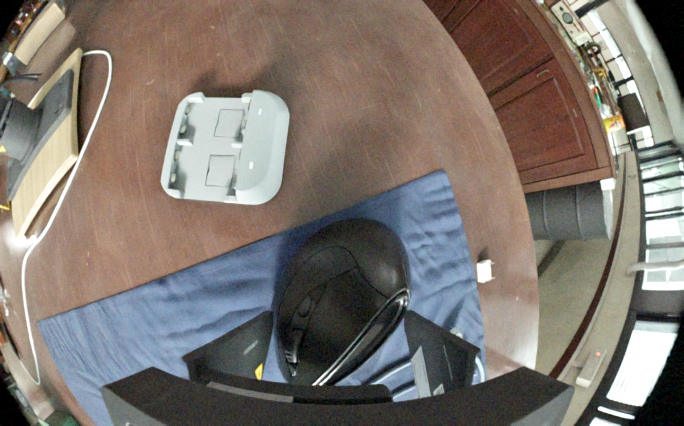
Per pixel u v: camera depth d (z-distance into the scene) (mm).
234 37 163
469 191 194
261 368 91
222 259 149
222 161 147
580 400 242
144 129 143
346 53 182
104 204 130
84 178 126
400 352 167
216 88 157
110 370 111
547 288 1083
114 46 135
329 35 181
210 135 146
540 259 1392
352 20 188
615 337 306
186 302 140
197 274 144
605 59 2367
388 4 202
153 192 142
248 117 132
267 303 152
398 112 186
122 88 138
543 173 951
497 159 208
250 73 164
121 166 136
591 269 847
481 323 187
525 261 208
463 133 199
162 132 146
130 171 138
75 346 101
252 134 132
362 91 181
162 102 147
